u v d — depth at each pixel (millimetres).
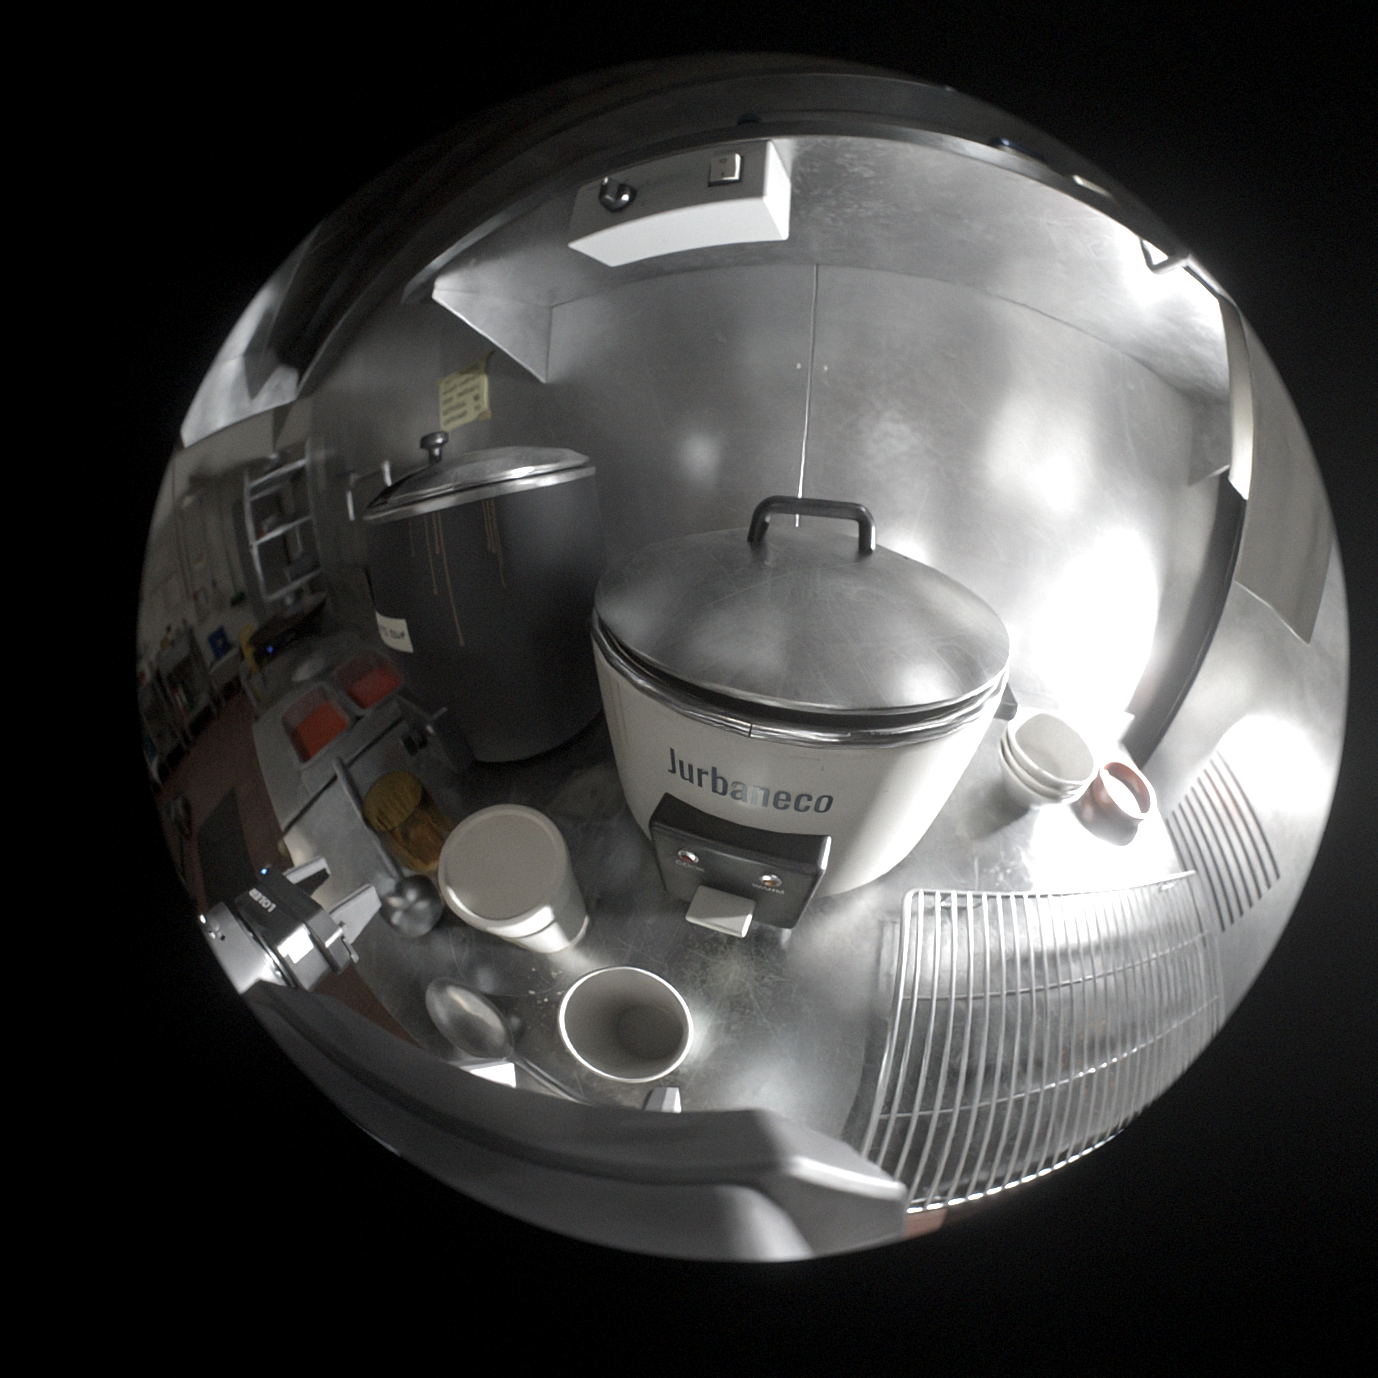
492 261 215
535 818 262
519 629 330
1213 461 181
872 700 181
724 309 404
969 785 441
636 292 407
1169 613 376
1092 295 147
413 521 237
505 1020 161
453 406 584
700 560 284
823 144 83
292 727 401
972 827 381
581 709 450
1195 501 265
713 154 100
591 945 256
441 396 576
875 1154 81
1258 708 166
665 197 135
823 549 301
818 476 506
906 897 282
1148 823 318
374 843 259
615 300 420
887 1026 196
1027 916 239
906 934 250
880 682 189
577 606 385
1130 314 127
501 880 209
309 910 83
